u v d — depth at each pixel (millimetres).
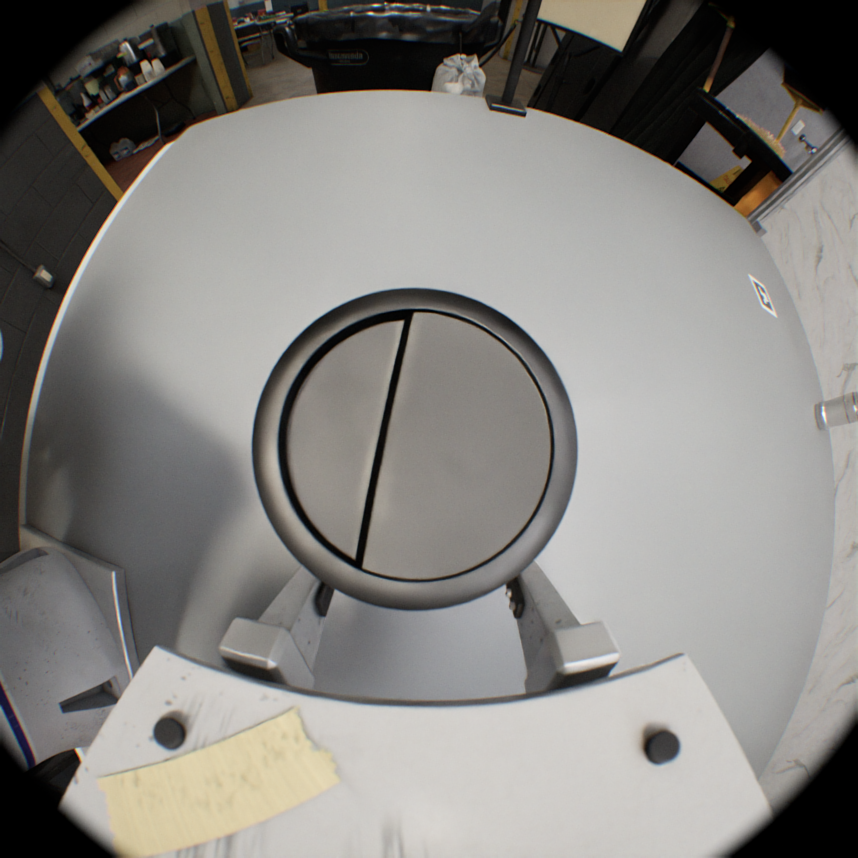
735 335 240
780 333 264
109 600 134
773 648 167
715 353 229
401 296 71
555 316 215
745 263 287
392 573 61
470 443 67
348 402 71
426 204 230
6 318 421
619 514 189
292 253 211
